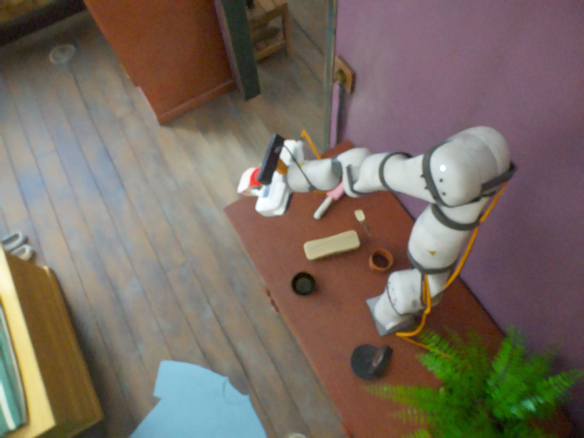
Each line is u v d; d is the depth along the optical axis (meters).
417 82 0.925
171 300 2.241
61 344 2.027
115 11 1.952
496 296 1.092
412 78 0.935
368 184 0.772
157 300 2.246
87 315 2.236
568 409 1.052
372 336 1.163
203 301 2.228
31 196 2.560
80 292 2.290
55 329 2.050
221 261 2.313
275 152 0.913
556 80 0.611
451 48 0.774
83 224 2.459
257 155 2.579
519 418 0.937
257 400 2.015
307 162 0.927
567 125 0.633
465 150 0.526
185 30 2.238
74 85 2.904
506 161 0.534
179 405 2.022
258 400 2.014
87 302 2.265
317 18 3.021
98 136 2.713
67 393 1.850
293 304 1.213
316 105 2.705
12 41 3.115
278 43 2.750
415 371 1.120
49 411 1.636
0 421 1.595
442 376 0.955
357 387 1.113
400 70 0.961
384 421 1.076
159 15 2.087
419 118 0.992
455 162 0.517
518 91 0.685
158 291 2.266
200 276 2.286
